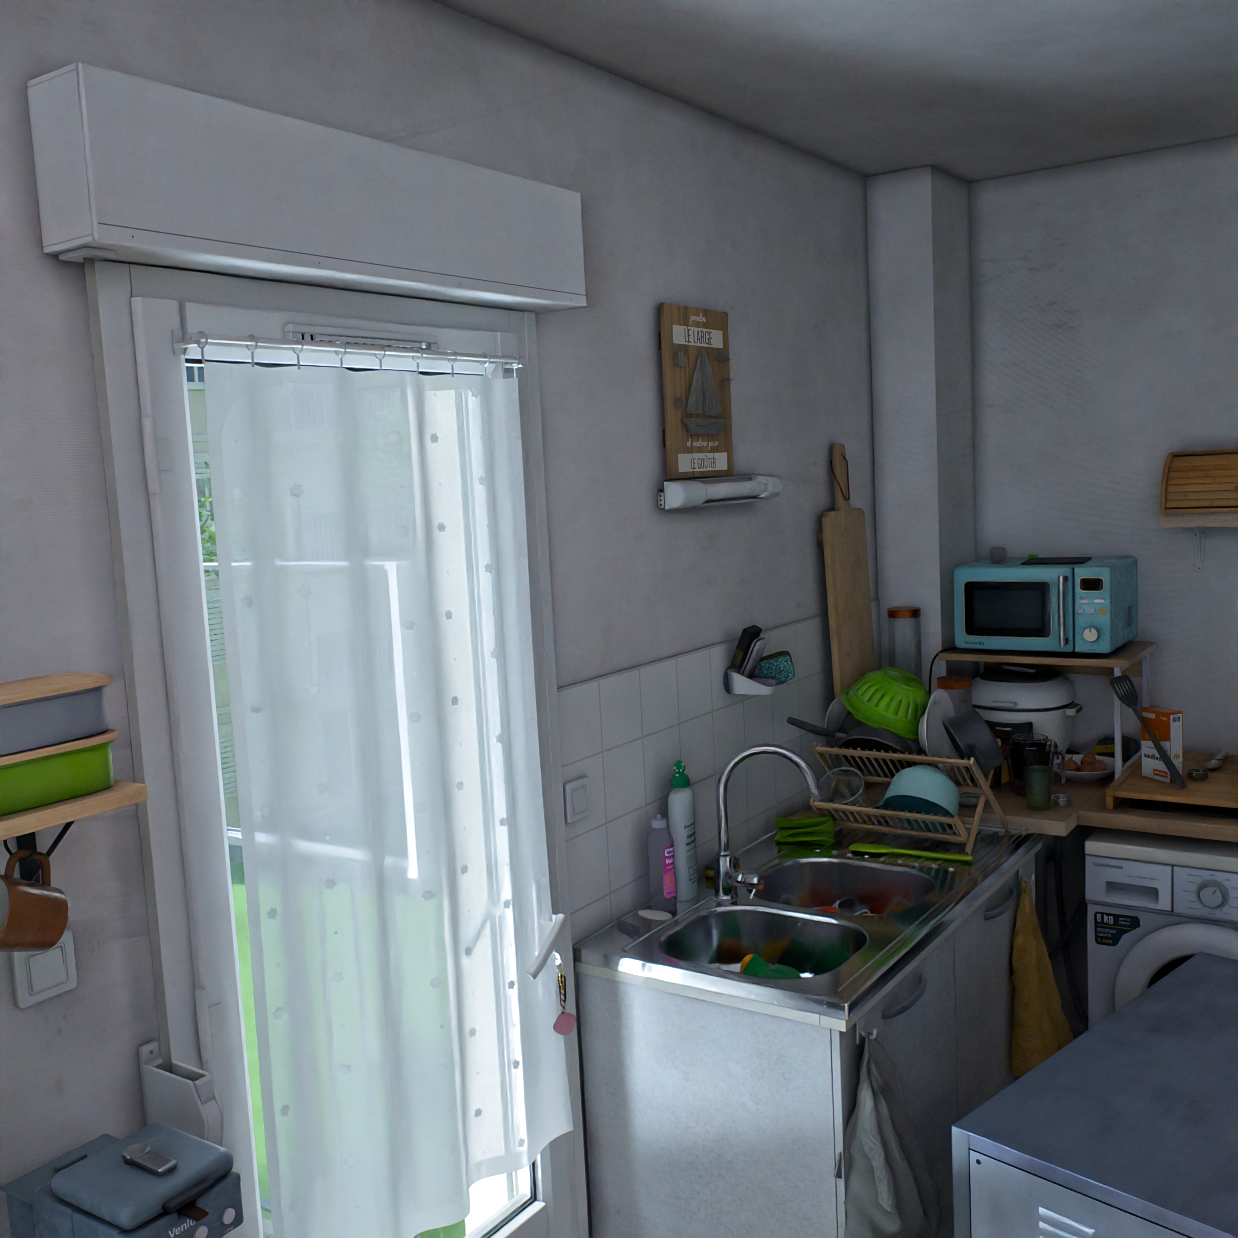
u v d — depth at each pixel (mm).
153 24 1714
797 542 3361
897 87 2807
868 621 3629
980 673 3952
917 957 2494
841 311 3558
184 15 1754
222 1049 1802
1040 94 2921
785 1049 2299
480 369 2244
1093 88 2895
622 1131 2541
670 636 2843
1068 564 3498
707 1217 2447
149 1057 1730
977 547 3956
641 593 2741
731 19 2327
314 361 1929
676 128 2818
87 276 1591
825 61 2599
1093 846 3212
